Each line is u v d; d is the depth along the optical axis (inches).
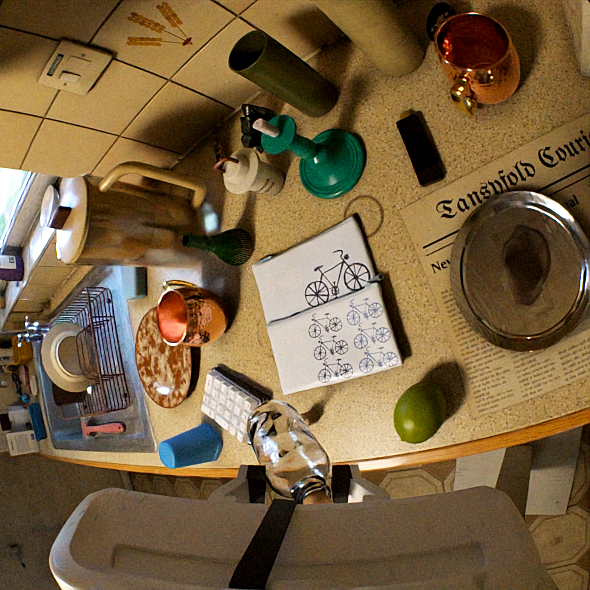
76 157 22.92
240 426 21.56
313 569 4.33
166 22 14.83
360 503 5.76
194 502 5.78
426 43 15.52
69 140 20.94
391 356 16.58
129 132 22.62
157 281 29.13
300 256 20.01
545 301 12.68
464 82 11.84
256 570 3.69
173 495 88.94
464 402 14.97
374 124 17.74
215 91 21.43
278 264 20.88
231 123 24.28
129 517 5.13
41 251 33.99
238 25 16.44
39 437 54.65
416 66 15.79
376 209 17.82
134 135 23.12
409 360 16.73
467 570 3.82
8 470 74.48
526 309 13.22
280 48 14.78
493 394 14.07
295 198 20.84
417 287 16.55
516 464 35.23
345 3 11.31
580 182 11.47
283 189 21.38
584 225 11.51
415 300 16.61
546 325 12.64
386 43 13.88
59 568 3.35
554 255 12.40
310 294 19.88
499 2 12.49
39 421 53.00
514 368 13.54
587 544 31.12
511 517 4.60
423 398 14.20
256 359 22.50
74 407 55.30
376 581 3.97
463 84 11.91
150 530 4.89
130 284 29.55
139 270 29.57
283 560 4.44
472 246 14.74
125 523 4.96
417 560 4.26
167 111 21.91
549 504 36.42
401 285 17.04
